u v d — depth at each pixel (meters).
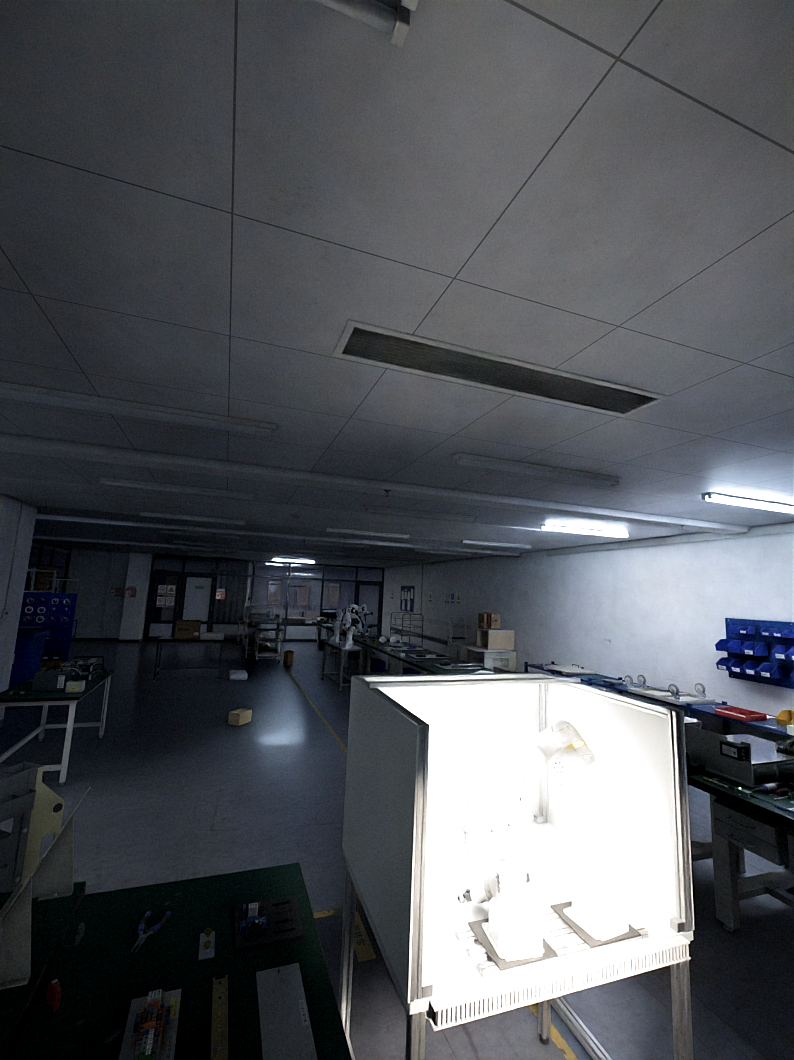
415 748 1.212
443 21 0.740
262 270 1.341
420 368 1.894
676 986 1.405
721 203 1.053
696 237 1.154
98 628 13.996
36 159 1.015
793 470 3.053
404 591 15.131
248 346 1.768
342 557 12.313
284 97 0.865
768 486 3.480
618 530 5.924
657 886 1.537
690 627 5.809
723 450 2.719
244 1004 1.144
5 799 1.775
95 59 0.815
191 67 0.822
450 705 2.008
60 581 13.826
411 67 0.807
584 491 3.886
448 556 11.030
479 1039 1.915
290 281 1.383
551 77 0.813
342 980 1.689
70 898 1.497
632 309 1.447
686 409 2.171
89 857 3.057
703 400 2.068
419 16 0.735
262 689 8.292
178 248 1.267
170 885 1.582
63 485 4.553
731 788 2.581
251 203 1.108
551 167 0.983
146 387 2.180
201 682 8.666
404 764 1.273
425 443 2.820
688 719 3.578
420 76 0.821
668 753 1.542
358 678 1.833
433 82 0.829
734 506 4.221
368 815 1.525
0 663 5.442
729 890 2.628
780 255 1.201
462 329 1.595
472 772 2.001
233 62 0.811
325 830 3.526
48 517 6.696
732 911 2.605
